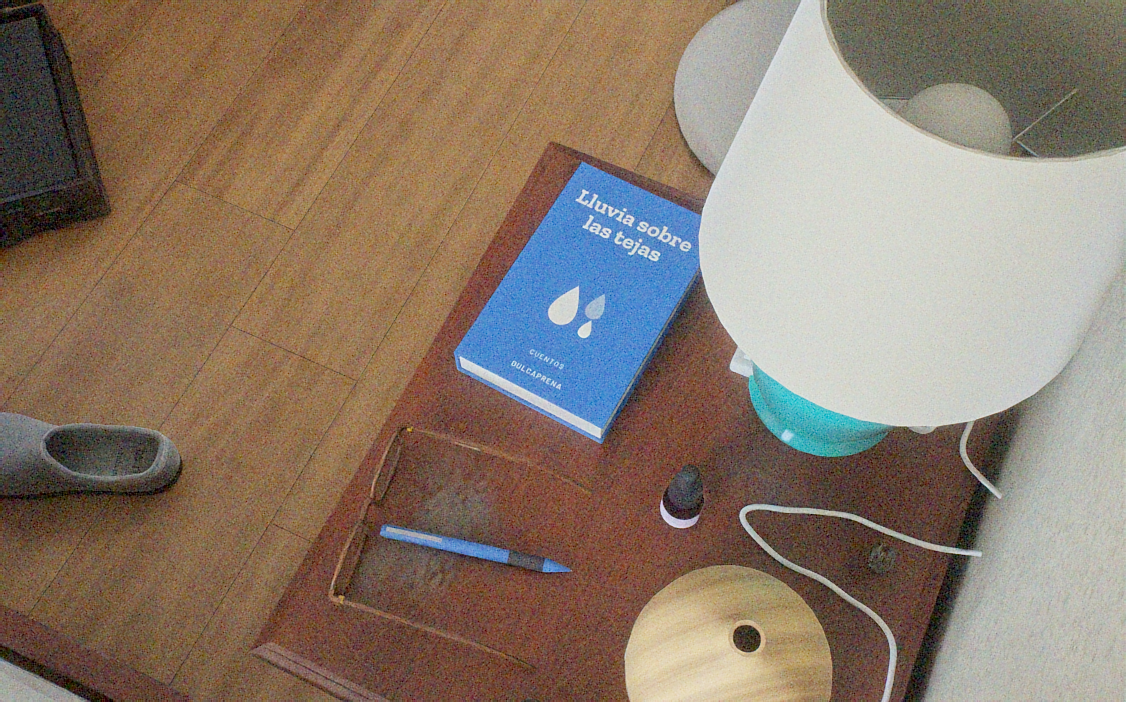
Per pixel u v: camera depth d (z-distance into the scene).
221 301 1.569
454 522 0.856
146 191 1.646
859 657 0.810
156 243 1.610
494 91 1.711
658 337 0.909
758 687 0.673
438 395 0.901
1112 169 0.491
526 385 0.868
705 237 0.698
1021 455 0.845
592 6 1.775
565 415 0.878
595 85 1.711
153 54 1.750
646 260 0.913
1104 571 0.563
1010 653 0.659
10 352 1.542
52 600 1.400
